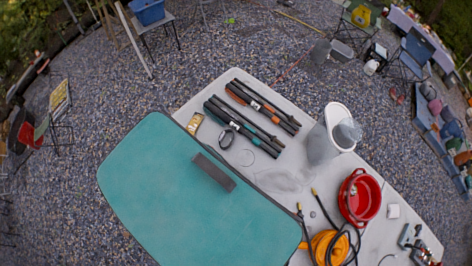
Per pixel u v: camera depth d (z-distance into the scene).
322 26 2.420
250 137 0.605
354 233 0.459
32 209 0.878
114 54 1.999
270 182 0.556
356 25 1.837
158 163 0.356
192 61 1.846
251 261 0.266
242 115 0.647
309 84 1.726
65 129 1.410
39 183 1.062
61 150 1.287
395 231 0.436
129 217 0.292
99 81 1.745
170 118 0.408
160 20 1.512
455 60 3.825
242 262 0.265
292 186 0.549
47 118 1.015
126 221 0.287
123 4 2.974
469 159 0.856
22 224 0.712
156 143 0.378
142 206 0.308
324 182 0.554
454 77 1.818
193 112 0.673
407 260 0.352
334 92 1.712
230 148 0.608
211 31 2.158
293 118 0.646
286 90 1.682
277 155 0.576
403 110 1.659
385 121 1.566
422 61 1.466
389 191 0.522
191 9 2.550
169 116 0.413
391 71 2.037
